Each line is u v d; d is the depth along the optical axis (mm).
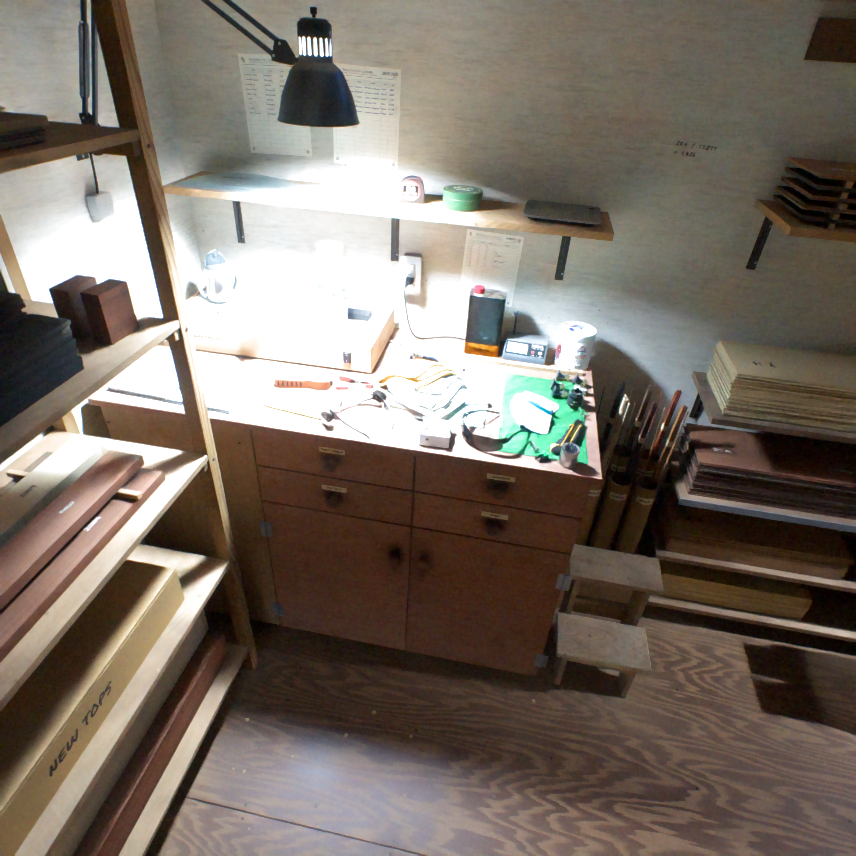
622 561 1777
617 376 1872
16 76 1159
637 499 1853
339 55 1507
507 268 1737
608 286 1714
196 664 1601
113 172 1464
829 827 1558
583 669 1909
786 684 1904
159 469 1283
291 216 1774
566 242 1653
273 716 1724
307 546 1651
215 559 1542
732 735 1752
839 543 1862
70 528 1047
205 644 1654
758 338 1718
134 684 1244
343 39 1485
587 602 1915
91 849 1236
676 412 1906
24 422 833
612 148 1510
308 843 1463
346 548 1625
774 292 1637
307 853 1445
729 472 1702
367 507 1518
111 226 1486
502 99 1494
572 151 1532
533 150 1547
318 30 1099
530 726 1742
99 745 1137
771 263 1595
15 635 908
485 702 1796
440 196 1642
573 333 1669
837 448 1801
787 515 1717
